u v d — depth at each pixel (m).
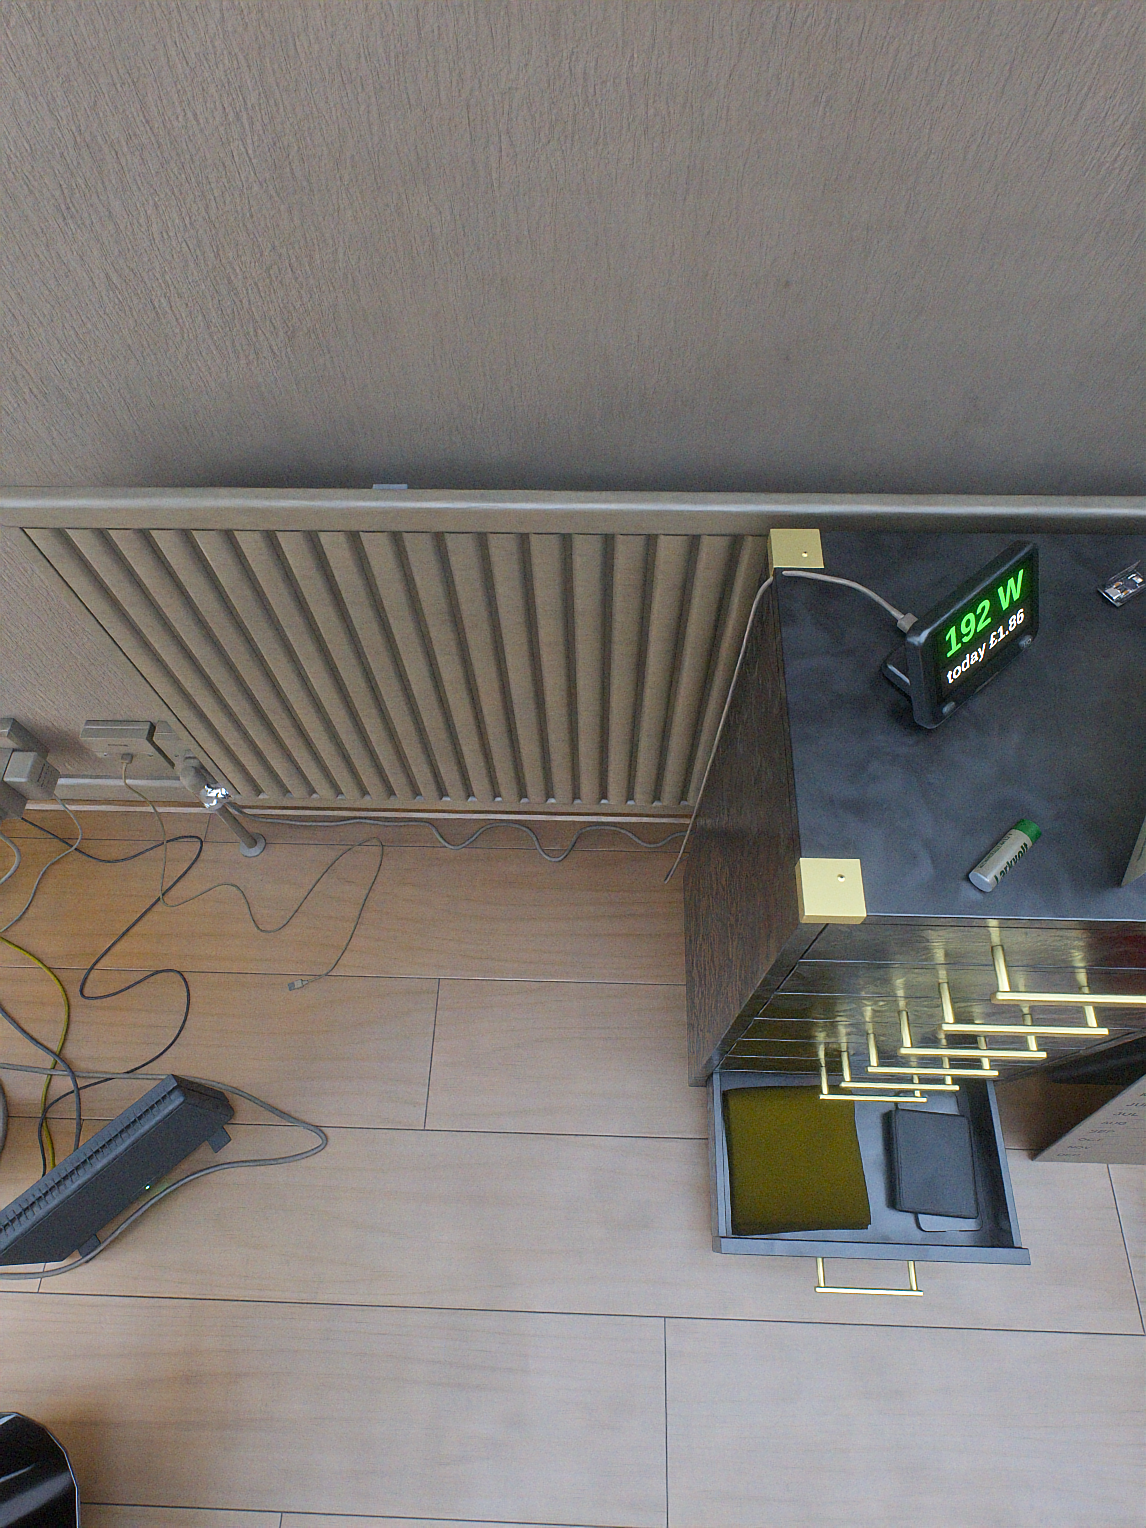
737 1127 1.069
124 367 0.666
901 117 0.501
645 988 1.208
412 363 0.655
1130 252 0.565
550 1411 0.995
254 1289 1.055
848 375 0.653
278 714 0.940
